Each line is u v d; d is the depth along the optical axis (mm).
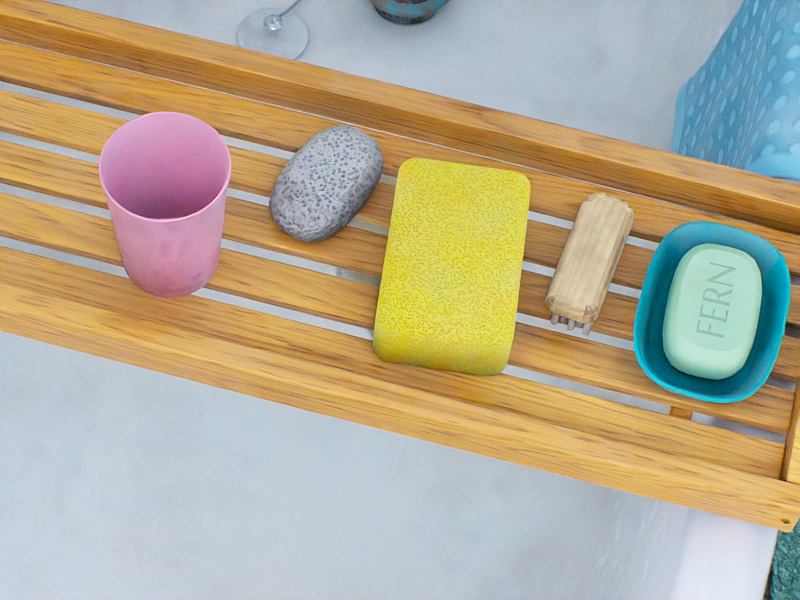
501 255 1249
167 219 1294
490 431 1218
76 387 1705
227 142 1833
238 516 1659
